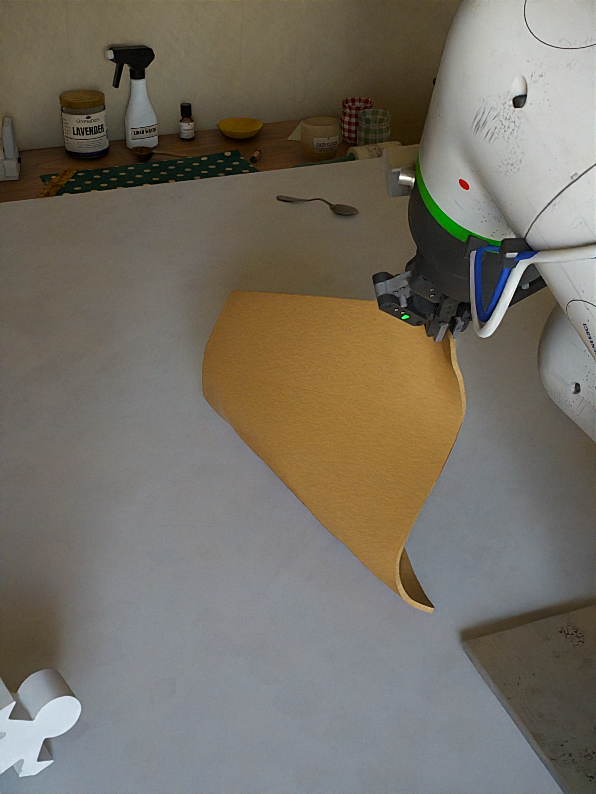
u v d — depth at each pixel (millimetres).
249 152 2187
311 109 2412
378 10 2357
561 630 778
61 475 954
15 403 1058
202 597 818
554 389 745
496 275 628
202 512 909
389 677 749
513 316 1229
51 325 1201
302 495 867
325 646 774
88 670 752
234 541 876
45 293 1271
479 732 707
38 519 899
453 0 2413
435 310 767
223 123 2297
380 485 823
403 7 2376
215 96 2312
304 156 2168
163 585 829
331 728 709
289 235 1429
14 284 1292
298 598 818
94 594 820
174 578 836
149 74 2234
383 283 738
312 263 1351
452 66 512
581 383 706
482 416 1044
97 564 850
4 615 799
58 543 872
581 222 471
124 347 1158
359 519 815
